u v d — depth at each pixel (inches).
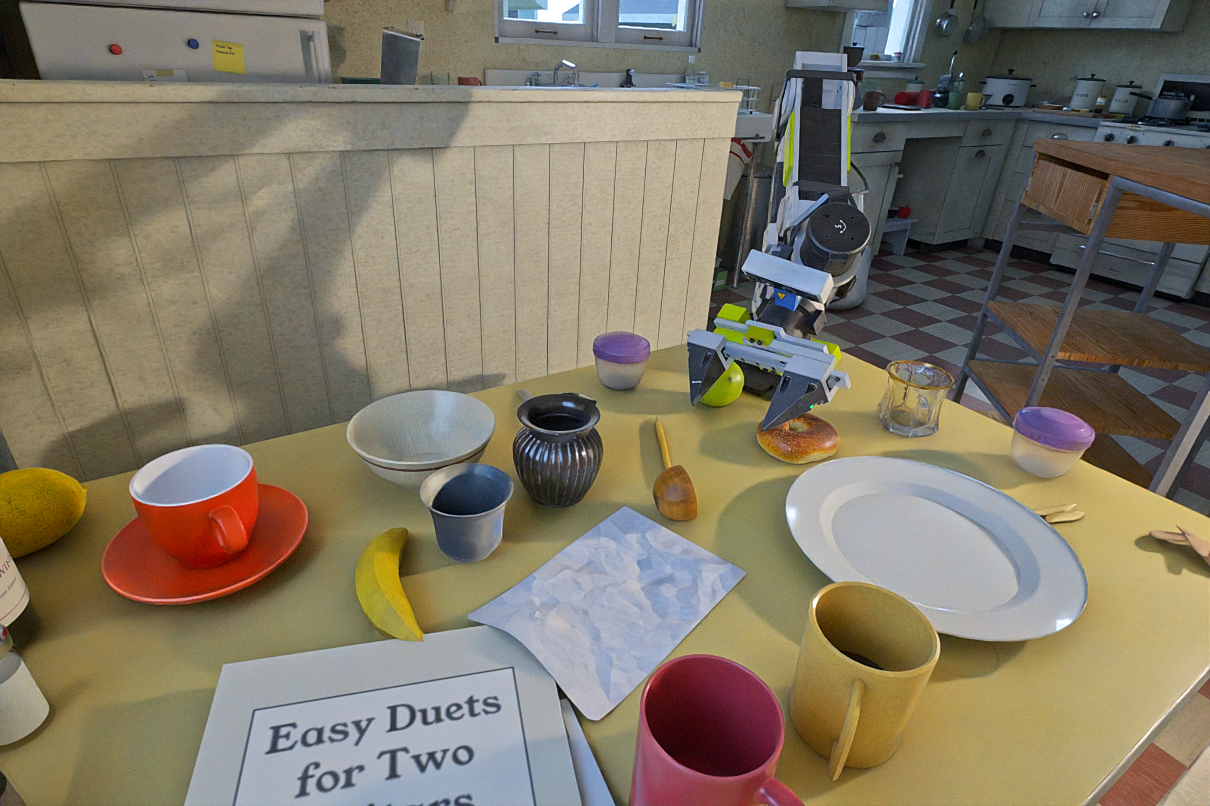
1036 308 87.14
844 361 41.71
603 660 20.52
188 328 41.01
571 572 23.96
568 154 50.08
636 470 29.96
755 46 148.64
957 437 33.99
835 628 19.41
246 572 22.65
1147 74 168.59
